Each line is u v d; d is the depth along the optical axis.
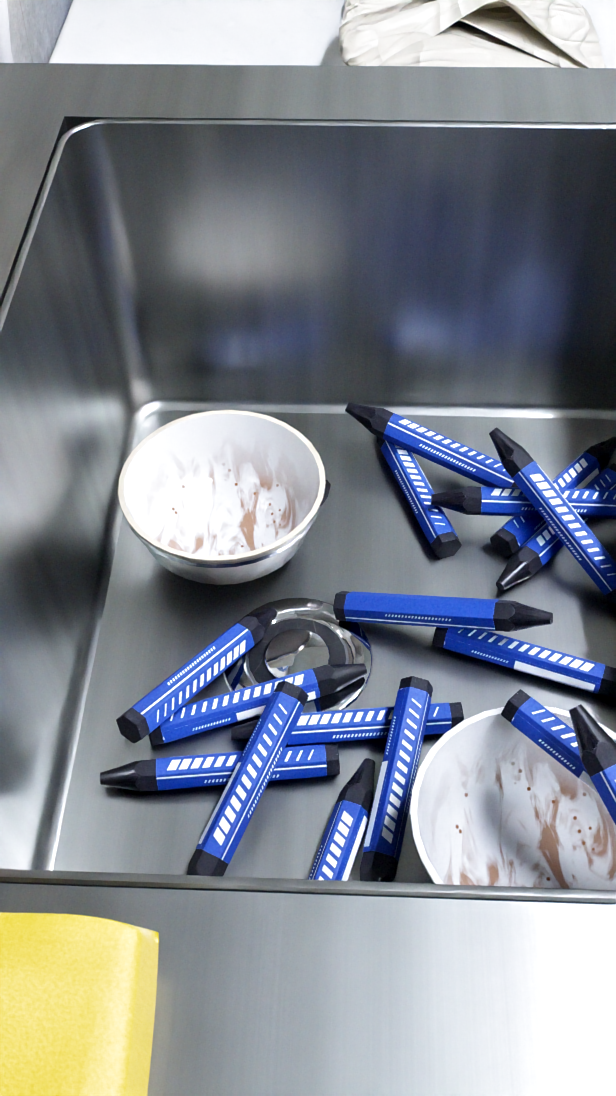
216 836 0.536
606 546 0.676
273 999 0.314
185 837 0.558
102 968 0.286
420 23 0.854
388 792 0.546
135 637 0.636
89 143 0.626
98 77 0.653
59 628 0.586
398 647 0.630
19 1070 0.270
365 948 0.323
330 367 0.734
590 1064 0.302
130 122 0.621
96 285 0.667
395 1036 0.307
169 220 0.663
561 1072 0.301
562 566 0.666
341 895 0.333
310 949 0.323
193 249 0.676
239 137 0.624
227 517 0.684
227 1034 0.308
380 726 0.581
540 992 0.314
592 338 0.709
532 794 0.555
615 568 0.637
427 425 0.745
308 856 0.550
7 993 0.281
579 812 0.547
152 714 0.563
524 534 0.666
